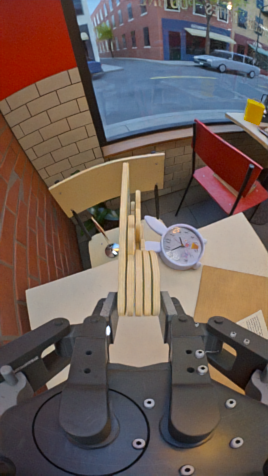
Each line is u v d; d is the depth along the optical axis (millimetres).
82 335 66
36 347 53
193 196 1424
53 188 500
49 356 68
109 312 90
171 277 398
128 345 332
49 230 819
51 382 289
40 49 314
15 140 610
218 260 403
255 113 687
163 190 1393
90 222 1005
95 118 781
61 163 865
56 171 896
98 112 755
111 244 766
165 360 308
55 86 494
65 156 838
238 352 53
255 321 314
